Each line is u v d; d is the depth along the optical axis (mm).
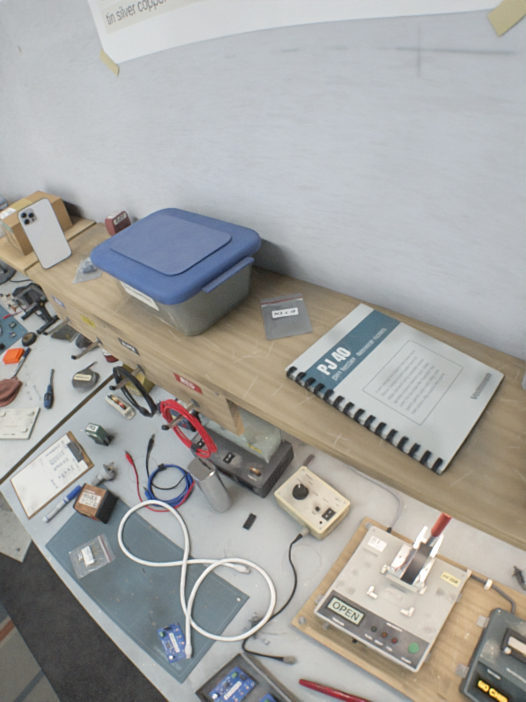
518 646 464
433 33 262
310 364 452
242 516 766
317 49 333
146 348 541
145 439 931
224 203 581
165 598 652
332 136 399
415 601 545
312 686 505
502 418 375
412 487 342
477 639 509
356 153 397
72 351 1208
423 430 370
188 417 541
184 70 444
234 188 547
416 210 399
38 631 1302
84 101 608
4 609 1367
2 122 880
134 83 510
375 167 395
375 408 397
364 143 382
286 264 588
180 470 848
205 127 497
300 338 500
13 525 1667
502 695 433
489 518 305
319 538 697
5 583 1457
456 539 661
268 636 588
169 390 620
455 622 537
